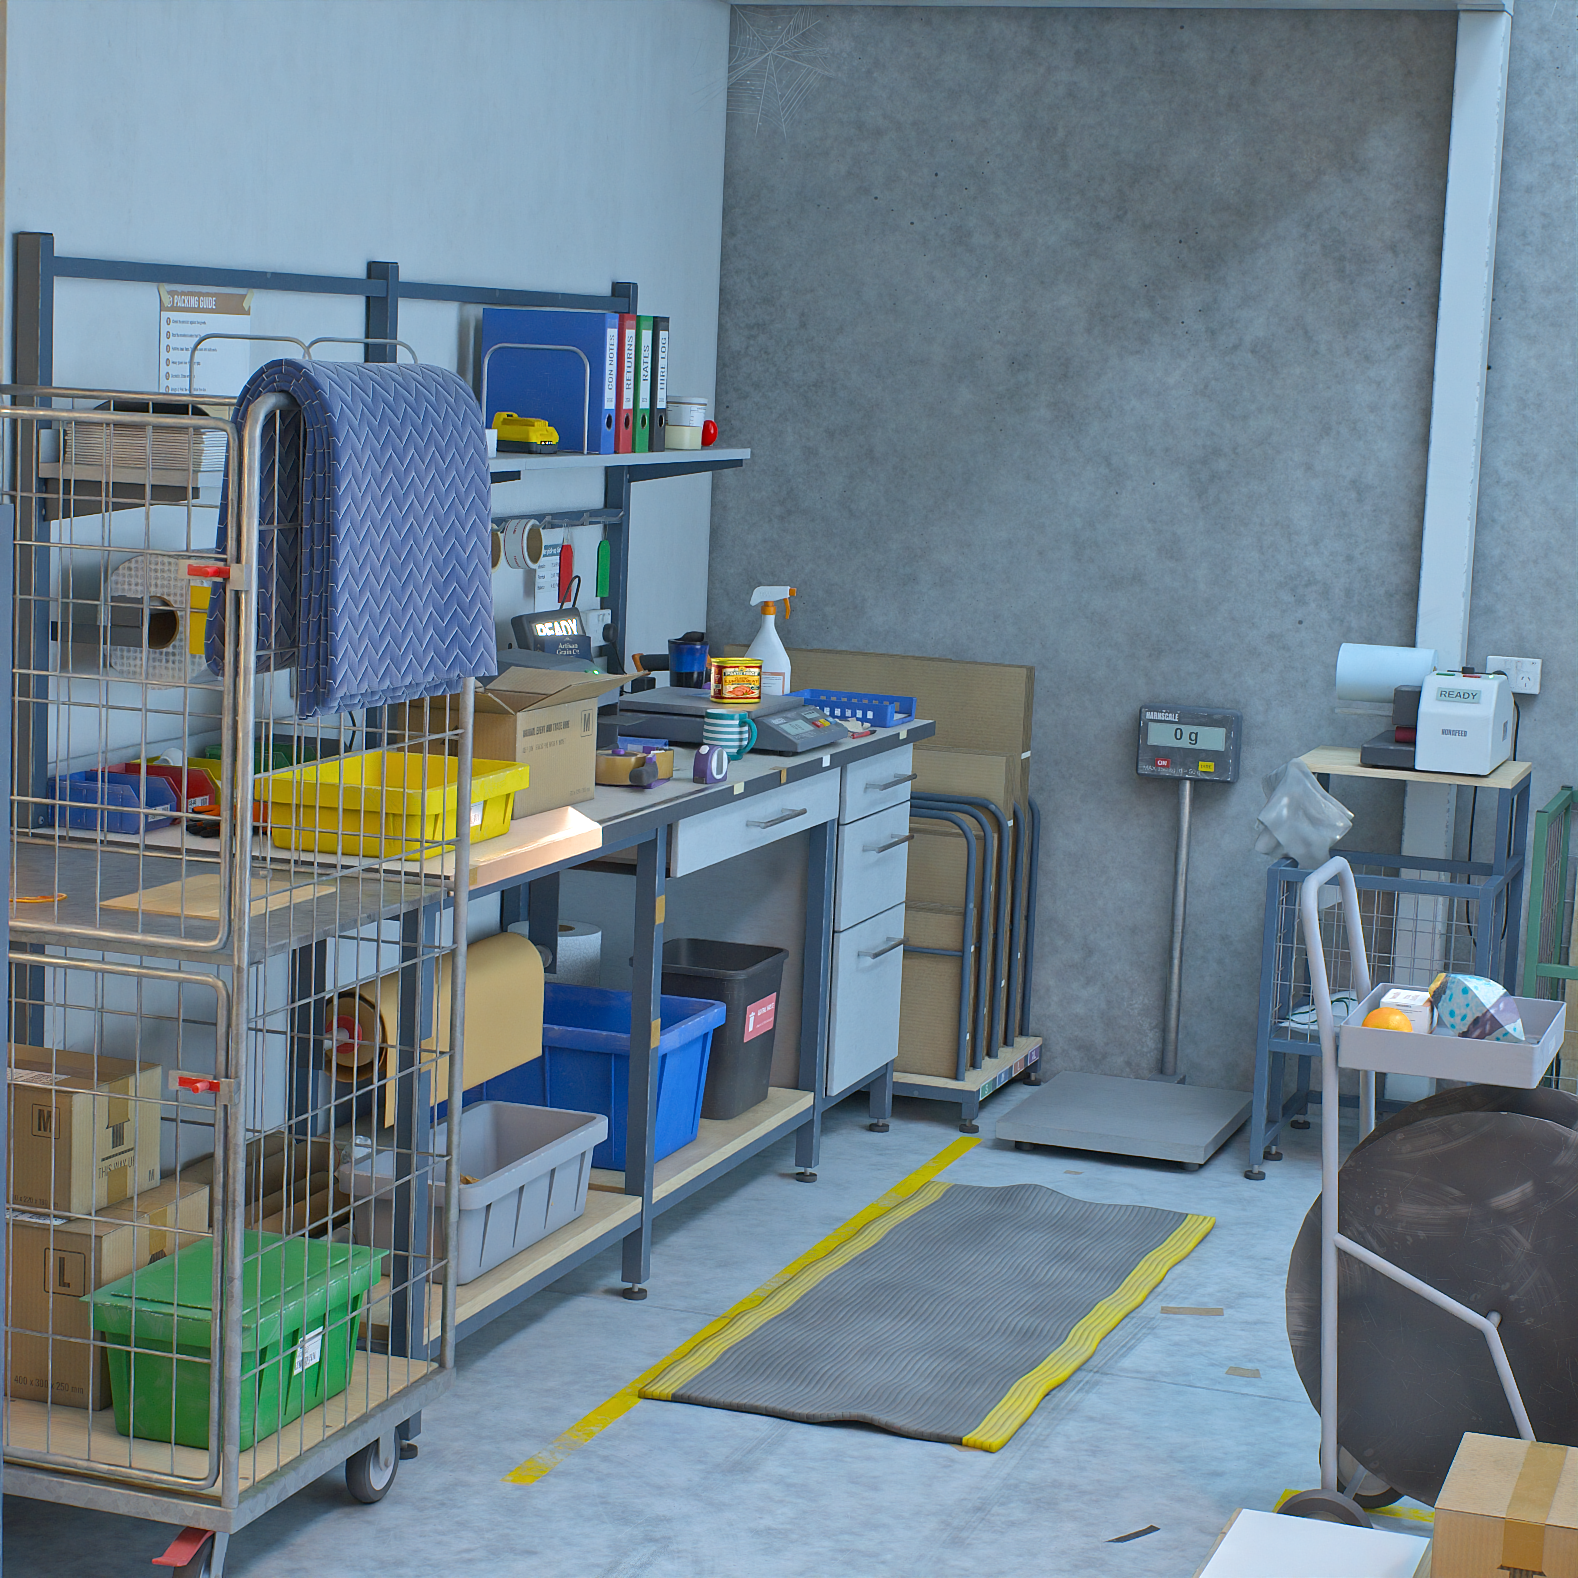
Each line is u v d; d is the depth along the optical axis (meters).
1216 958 7.453
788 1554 4.583
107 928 4.225
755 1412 5.184
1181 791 7.359
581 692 5.375
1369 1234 4.529
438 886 4.659
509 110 6.496
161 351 5.315
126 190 5.176
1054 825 7.546
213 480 4.868
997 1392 5.290
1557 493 7.083
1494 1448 4.242
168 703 5.436
